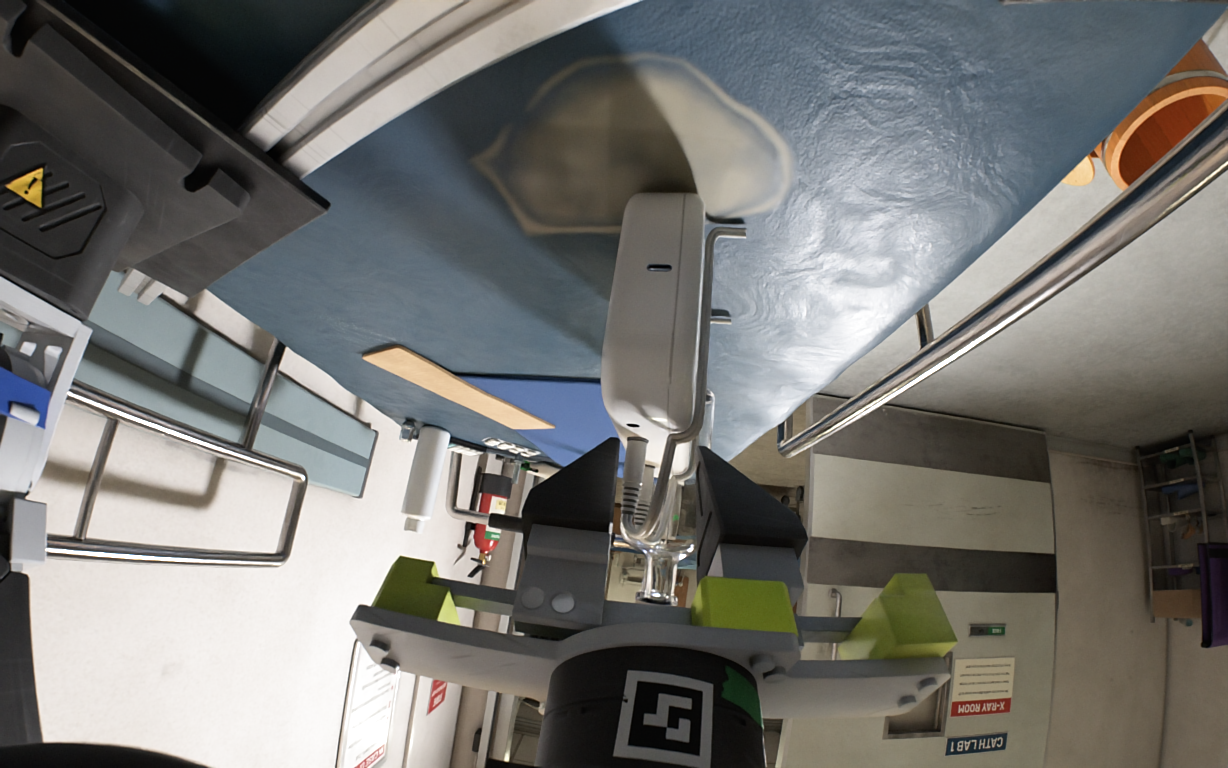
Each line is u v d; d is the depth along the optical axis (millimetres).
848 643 117
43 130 103
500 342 361
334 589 866
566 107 149
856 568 1935
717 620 97
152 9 103
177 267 225
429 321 342
